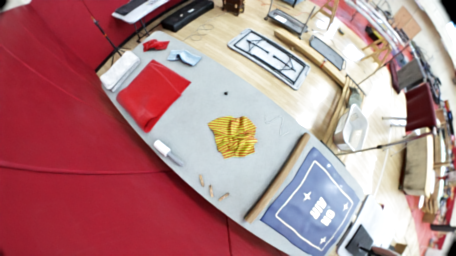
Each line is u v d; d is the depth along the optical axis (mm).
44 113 239
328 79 1868
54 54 503
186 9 1979
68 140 313
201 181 819
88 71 1295
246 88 966
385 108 1818
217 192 817
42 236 60
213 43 1954
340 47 2093
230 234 765
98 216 229
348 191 805
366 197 800
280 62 1869
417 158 1085
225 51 1917
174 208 607
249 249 699
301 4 2417
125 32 1788
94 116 656
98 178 342
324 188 816
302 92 1792
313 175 838
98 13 1112
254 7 2239
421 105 358
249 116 921
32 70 212
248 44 1933
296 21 1963
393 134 1694
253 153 870
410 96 500
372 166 1559
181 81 967
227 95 951
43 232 67
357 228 725
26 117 144
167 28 1996
